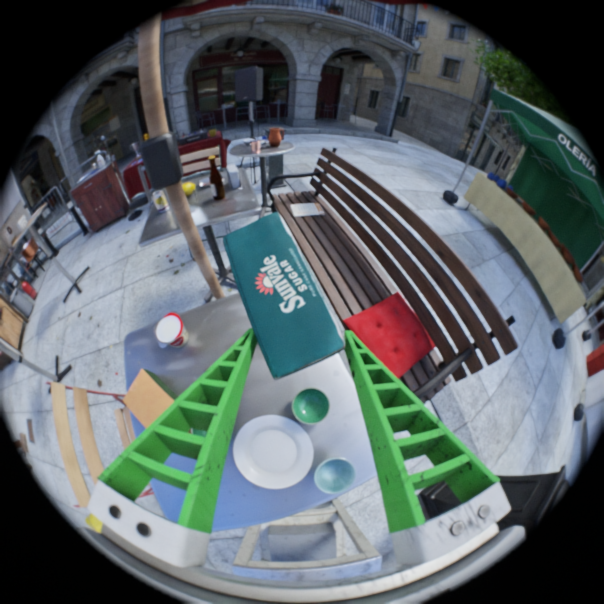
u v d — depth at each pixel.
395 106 4.064
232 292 1.424
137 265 1.514
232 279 1.411
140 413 0.300
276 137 1.301
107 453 0.630
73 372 0.855
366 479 0.320
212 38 1.183
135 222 1.906
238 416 0.386
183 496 0.252
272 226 0.110
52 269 1.411
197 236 0.551
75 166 1.819
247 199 0.843
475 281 0.563
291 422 0.374
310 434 0.378
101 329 1.124
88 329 1.095
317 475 0.296
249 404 0.404
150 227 0.722
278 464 0.332
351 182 1.036
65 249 1.654
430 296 0.754
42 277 1.305
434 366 0.778
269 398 0.416
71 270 1.428
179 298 1.360
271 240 0.107
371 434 0.059
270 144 1.366
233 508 0.260
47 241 1.271
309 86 3.184
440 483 0.695
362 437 0.377
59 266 1.000
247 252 0.107
